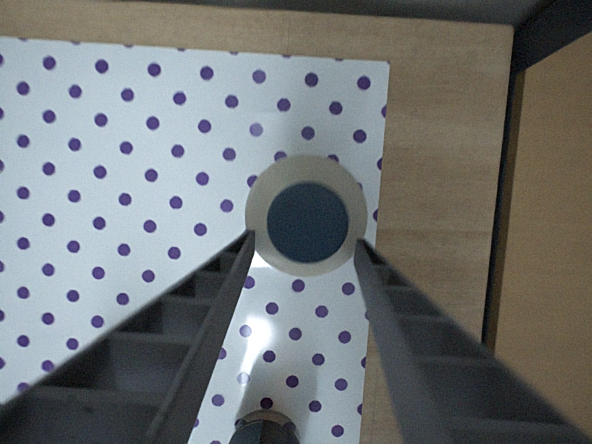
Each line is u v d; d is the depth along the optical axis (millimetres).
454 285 246
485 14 251
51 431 54
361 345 246
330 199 102
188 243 241
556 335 248
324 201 102
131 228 240
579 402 252
